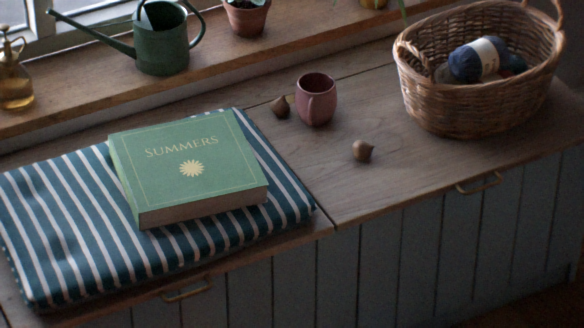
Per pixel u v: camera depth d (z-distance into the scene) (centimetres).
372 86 291.4
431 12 310.0
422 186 264.8
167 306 250.8
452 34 290.3
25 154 275.2
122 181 256.6
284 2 307.7
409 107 279.7
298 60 299.4
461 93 278.3
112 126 282.0
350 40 303.3
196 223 250.2
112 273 240.7
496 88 265.7
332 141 276.6
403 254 274.0
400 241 271.9
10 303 241.5
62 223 251.0
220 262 248.9
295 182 259.5
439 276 283.1
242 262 250.0
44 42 290.8
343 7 305.6
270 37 296.5
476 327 296.9
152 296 244.0
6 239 249.0
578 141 276.3
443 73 282.1
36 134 277.5
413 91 273.1
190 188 251.0
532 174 279.2
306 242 255.1
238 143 261.0
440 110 277.0
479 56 275.5
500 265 290.6
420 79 267.9
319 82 282.7
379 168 269.5
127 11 297.8
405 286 279.8
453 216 274.7
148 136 262.6
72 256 245.1
